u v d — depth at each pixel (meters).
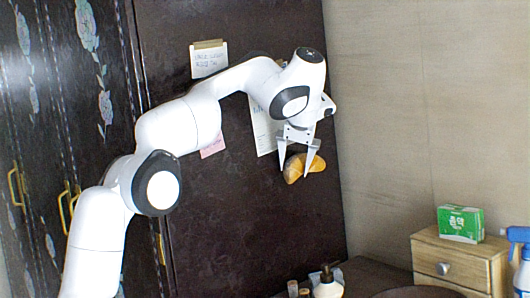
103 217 1.253
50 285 2.538
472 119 1.530
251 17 1.712
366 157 1.848
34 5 2.020
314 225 1.895
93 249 1.243
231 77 1.520
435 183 1.661
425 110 1.640
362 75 1.795
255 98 1.542
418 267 1.590
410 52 1.641
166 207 1.271
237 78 1.537
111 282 1.267
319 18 1.852
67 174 2.091
